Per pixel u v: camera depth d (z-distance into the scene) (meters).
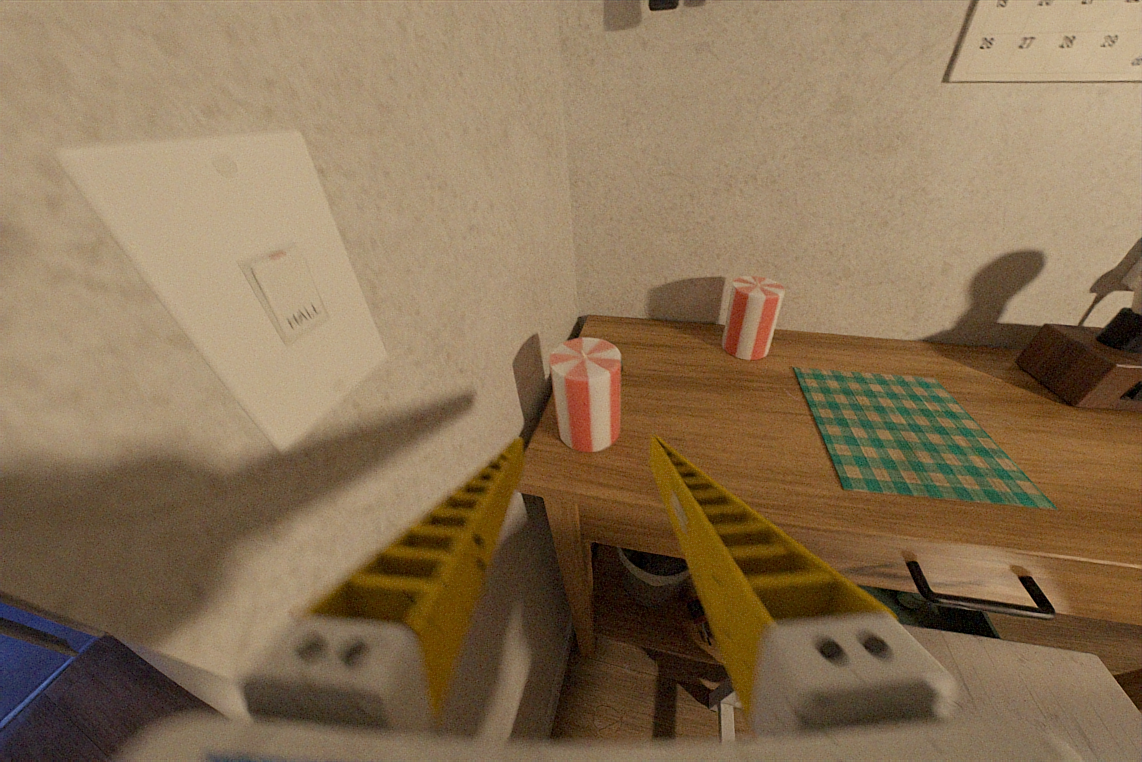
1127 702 0.262
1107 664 0.650
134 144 0.080
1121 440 0.307
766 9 0.338
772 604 0.068
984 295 0.434
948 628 0.610
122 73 0.079
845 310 0.503
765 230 0.473
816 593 0.068
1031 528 0.248
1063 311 0.414
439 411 0.251
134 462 0.090
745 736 0.649
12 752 0.625
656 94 0.414
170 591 0.098
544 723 0.637
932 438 0.335
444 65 0.210
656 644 0.657
